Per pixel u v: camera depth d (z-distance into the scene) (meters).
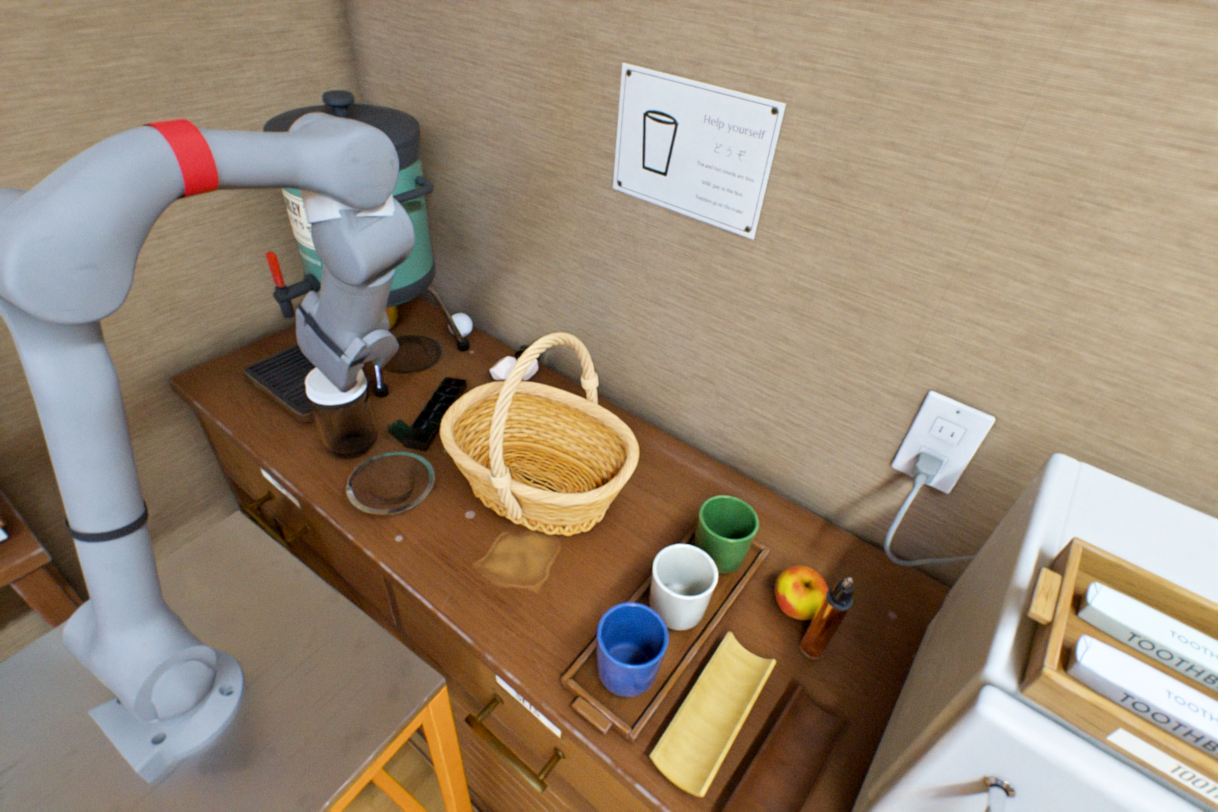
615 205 0.848
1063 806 0.372
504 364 1.021
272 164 0.458
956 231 0.608
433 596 0.739
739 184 0.722
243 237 1.019
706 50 0.672
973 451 0.697
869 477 0.807
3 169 0.757
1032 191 0.555
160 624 0.518
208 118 0.905
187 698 0.522
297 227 0.889
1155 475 0.604
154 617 0.515
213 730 0.583
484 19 0.833
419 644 0.879
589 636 0.714
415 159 0.883
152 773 0.553
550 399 0.895
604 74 0.762
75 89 0.777
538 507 0.753
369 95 1.057
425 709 0.640
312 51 0.978
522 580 0.764
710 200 0.754
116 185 0.370
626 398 1.025
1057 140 0.528
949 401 0.687
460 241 1.096
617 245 0.880
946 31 0.539
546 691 0.663
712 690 0.663
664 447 0.960
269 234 1.051
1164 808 0.340
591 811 0.766
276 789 0.559
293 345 1.091
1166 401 0.569
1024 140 0.542
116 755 0.570
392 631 1.063
